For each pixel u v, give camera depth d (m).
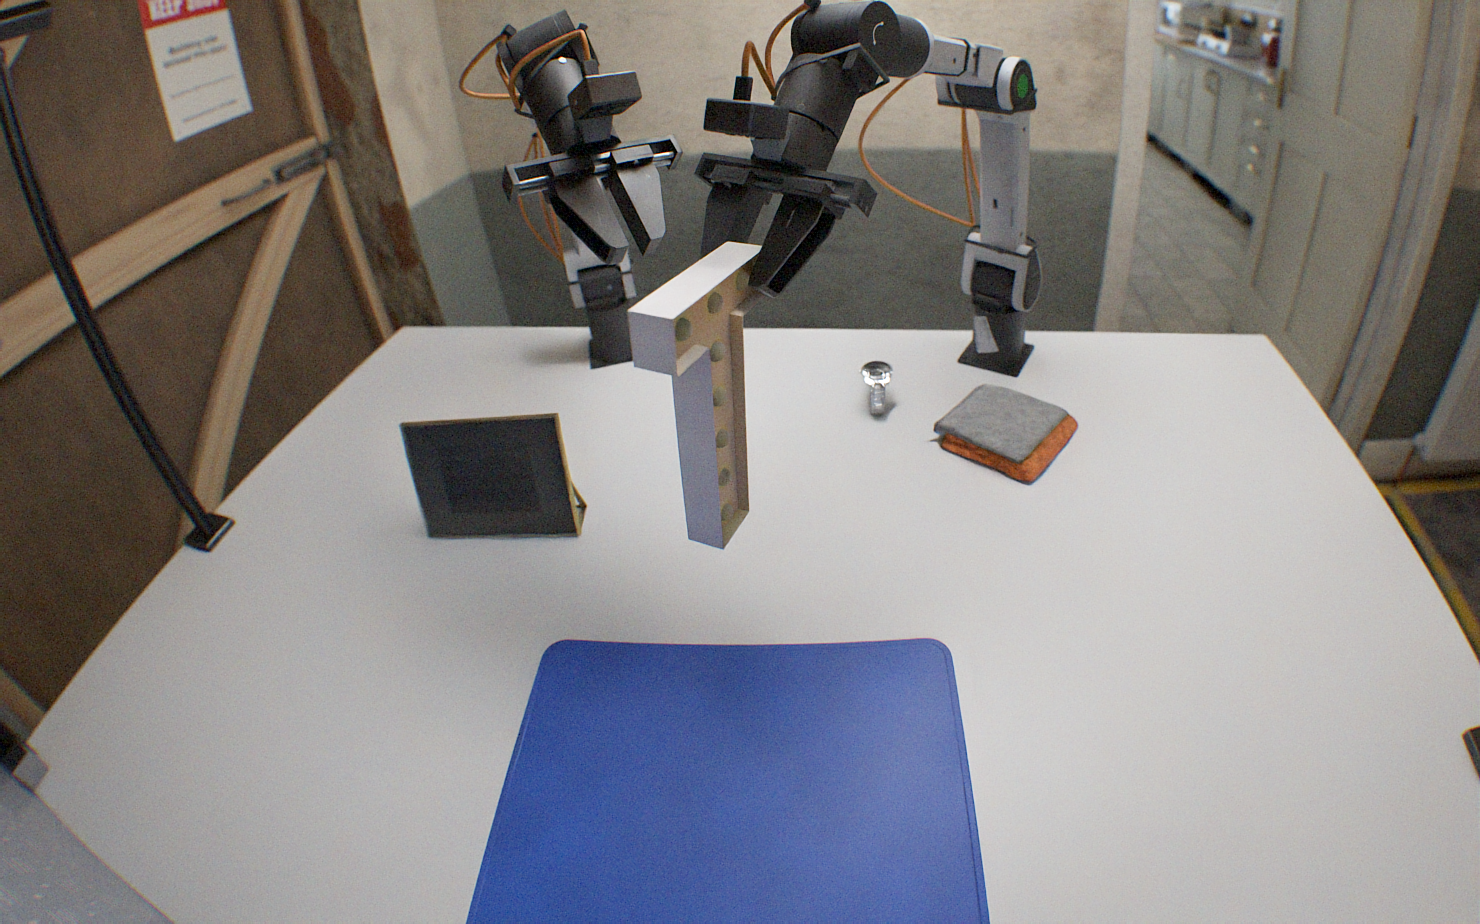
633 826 0.422
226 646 0.542
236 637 0.555
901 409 0.860
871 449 0.797
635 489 0.762
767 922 0.356
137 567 0.834
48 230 0.453
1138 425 0.787
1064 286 1.512
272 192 1.146
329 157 1.298
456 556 0.675
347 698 0.508
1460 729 0.357
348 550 0.680
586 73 0.465
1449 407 1.380
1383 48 1.279
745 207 0.508
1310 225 1.769
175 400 0.955
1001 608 0.582
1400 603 0.488
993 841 0.395
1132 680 0.494
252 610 0.590
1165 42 4.130
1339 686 0.436
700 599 0.620
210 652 0.532
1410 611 0.477
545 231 1.646
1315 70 1.670
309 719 0.482
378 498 0.760
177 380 0.961
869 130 1.398
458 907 0.353
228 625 0.567
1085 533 0.648
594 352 1.031
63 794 0.337
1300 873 0.313
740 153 1.469
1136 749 0.439
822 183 0.466
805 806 0.435
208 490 0.995
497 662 0.557
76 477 0.730
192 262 0.989
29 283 0.646
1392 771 0.353
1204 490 0.676
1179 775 0.411
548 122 0.514
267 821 0.384
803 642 0.571
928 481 0.741
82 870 0.225
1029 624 0.562
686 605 0.615
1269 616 0.519
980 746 0.466
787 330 1.056
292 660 0.539
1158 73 4.453
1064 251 1.467
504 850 0.398
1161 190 3.912
